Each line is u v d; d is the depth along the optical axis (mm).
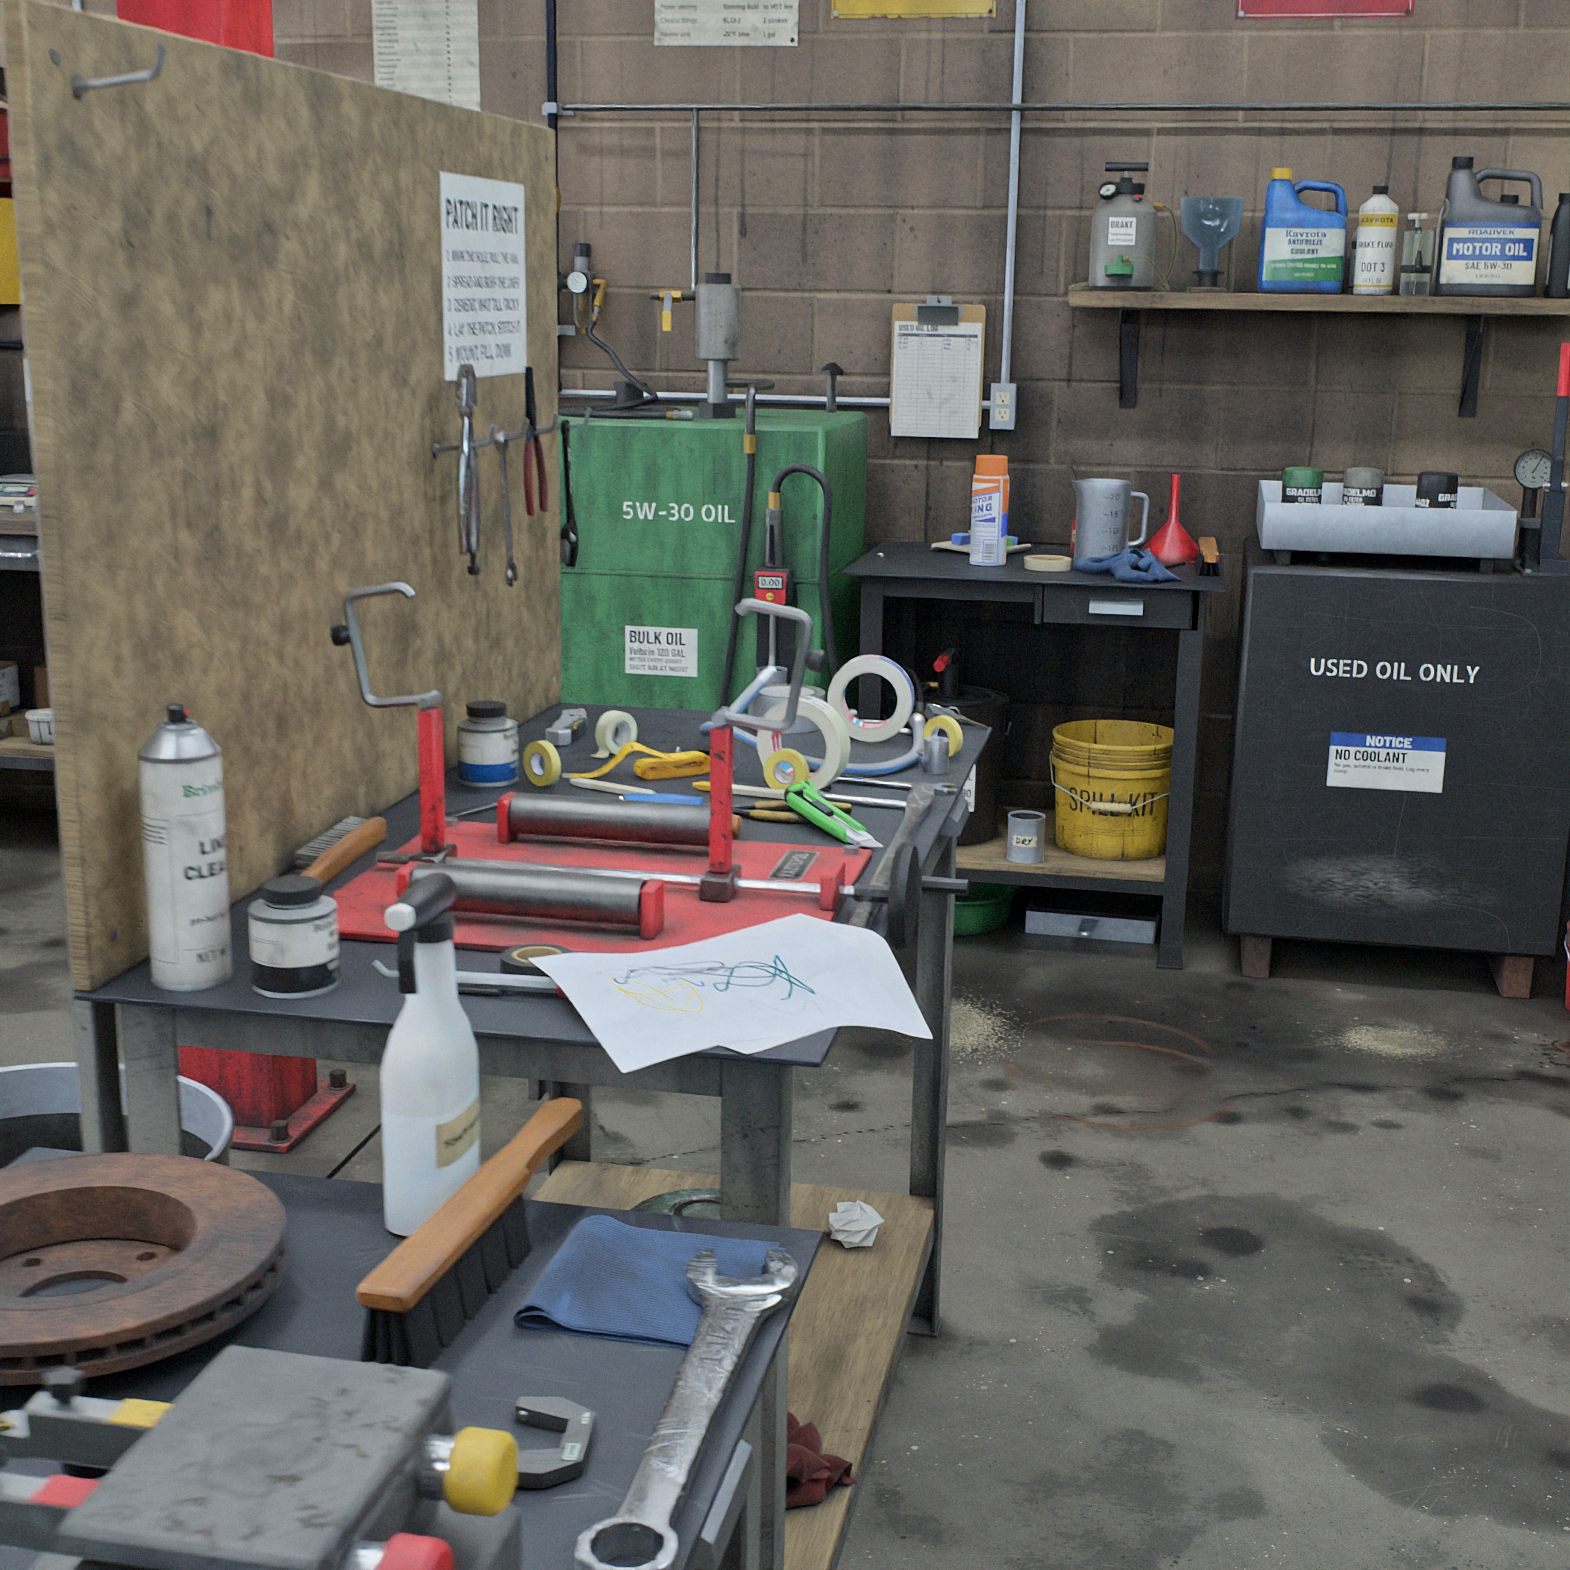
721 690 4601
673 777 2516
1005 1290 3112
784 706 2436
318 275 2064
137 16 3196
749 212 5041
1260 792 4437
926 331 4990
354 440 2177
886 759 2631
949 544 4871
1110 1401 2805
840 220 5001
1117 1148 3635
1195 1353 2936
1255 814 4451
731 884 1979
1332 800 4410
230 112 1860
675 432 4513
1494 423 4805
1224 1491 2598
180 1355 1379
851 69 4913
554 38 4985
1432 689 4313
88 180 1634
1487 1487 2616
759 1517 1599
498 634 2668
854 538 4927
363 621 2231
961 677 5208
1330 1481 2624
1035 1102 3835
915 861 1961
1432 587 4265
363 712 2247
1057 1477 2623
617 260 5134
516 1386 1347
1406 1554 2474
